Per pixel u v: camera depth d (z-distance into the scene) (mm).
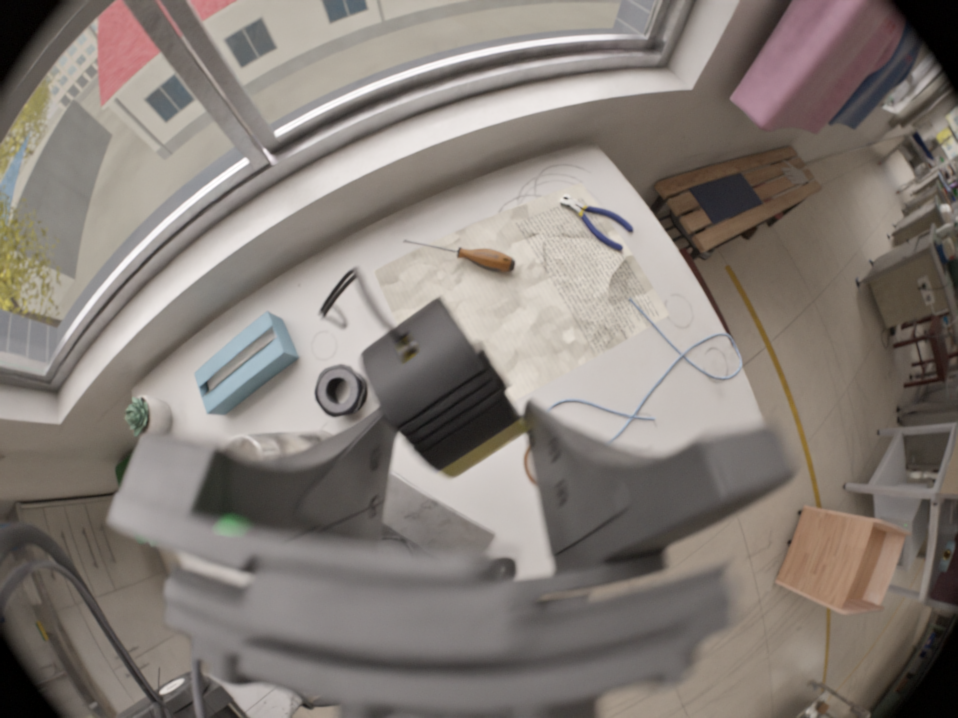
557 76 492
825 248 1342
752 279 1299
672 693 928
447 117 472
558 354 500
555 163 567
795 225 1367
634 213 545
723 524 1101
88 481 705
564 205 543
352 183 459
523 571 442
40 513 453
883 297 1107
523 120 484
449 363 121
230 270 470
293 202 448
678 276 521
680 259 528
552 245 533
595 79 494
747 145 876
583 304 514
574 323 509
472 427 126
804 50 231
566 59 460
